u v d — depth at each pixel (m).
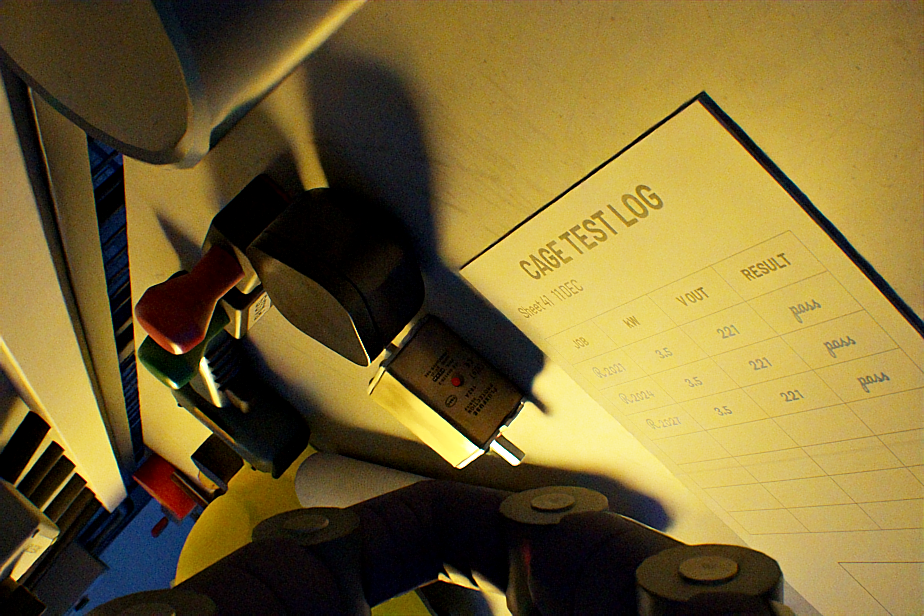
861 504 0.286
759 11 0.181
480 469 0.498
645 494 0.388
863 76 0.176
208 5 0.115
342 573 0.169
